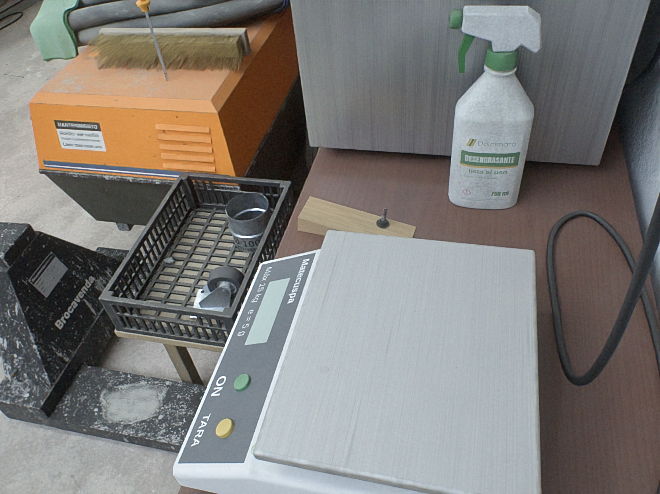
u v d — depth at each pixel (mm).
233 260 1280
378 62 723
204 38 1397
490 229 725
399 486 404
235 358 556
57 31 1520
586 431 527
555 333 598
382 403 445
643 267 342
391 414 437
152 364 1587
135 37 1428
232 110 1352
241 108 1395
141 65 1448
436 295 516
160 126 1339
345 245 572
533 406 432
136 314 1185
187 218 1398
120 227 1755
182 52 1371
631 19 618
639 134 820
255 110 1466
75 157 1452
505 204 742
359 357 477
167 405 1394
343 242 576
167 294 1216
